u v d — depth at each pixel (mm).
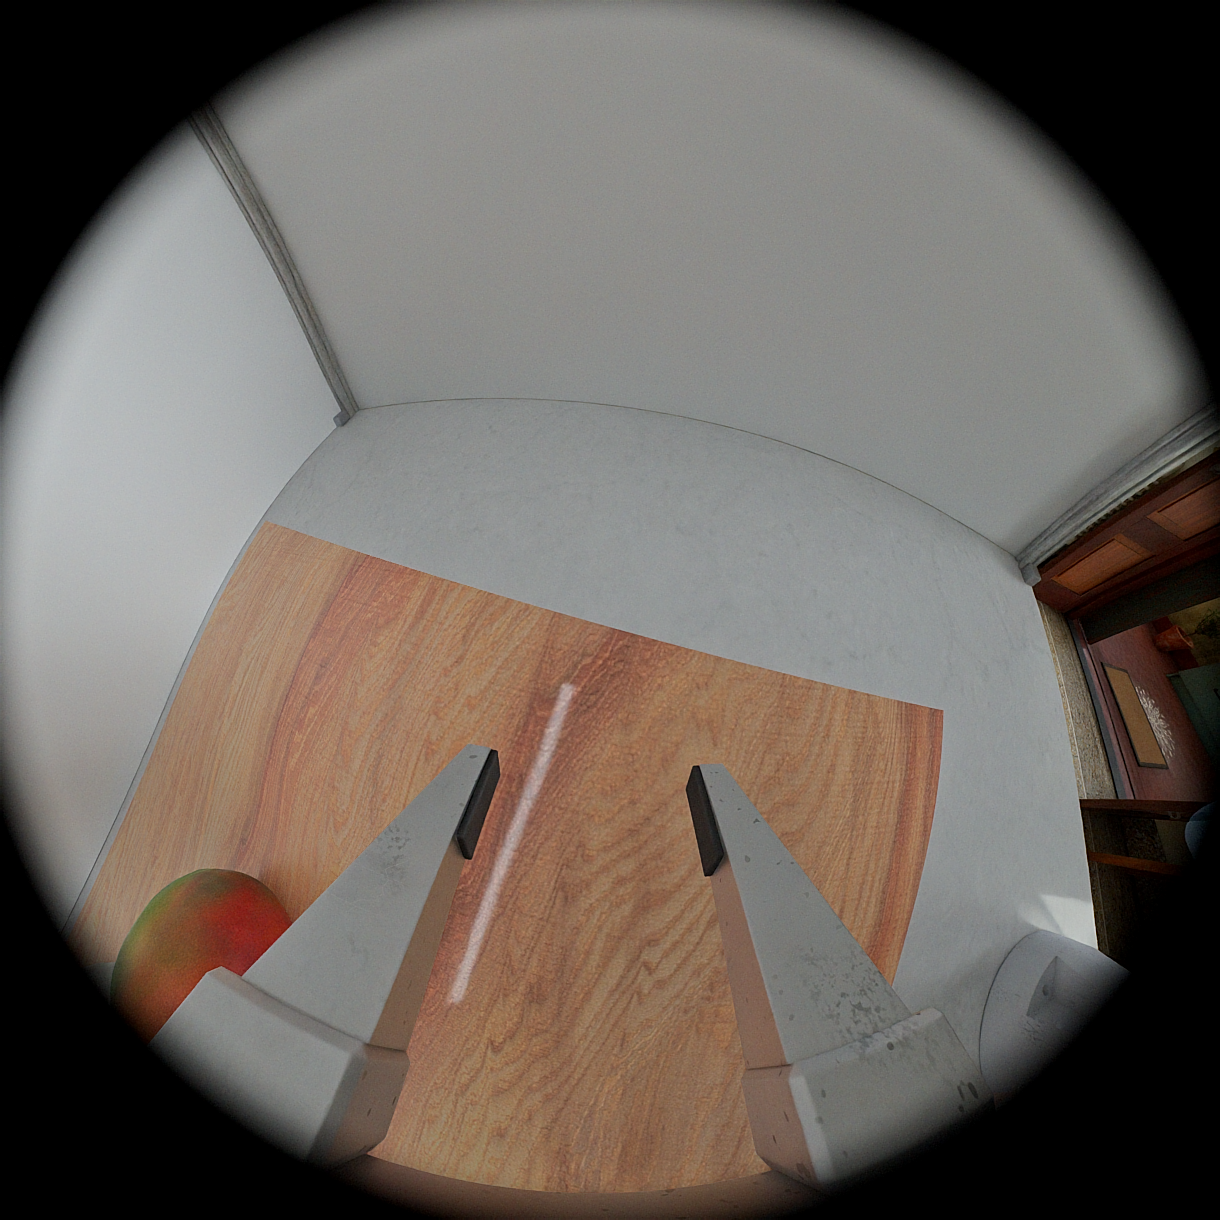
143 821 104
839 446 259
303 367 269
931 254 82
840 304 149
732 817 69
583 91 63
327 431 363
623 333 243
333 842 136
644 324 230
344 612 217
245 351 179
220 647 206
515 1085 62
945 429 179
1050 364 81
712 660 191
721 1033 78
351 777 160
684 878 135
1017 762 122
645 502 249
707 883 133
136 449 111
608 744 173
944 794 130
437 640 204
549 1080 65
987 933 71
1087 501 115
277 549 261
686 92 58
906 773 144
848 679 180
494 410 327
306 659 199
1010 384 110
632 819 153
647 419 301
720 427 294
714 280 176
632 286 200
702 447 279
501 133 87
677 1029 83
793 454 276
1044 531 169
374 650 202
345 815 147
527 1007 93
